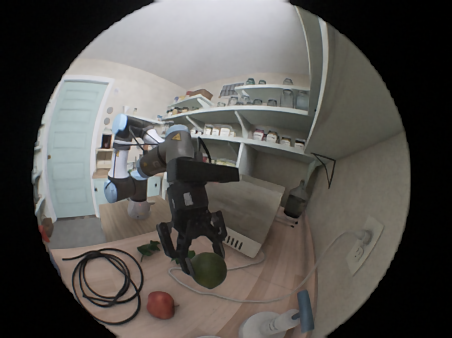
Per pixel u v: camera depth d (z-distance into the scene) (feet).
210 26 1.205
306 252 1.205
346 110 0.303
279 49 1.683
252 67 3.064
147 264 0.741
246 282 0.804
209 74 4.062
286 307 0.455
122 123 0.799
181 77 4.374
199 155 0.538
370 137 0.295
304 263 1.020
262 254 1.240
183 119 4.752
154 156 0.752
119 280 0.424
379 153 0.251
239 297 0.627
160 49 2.036
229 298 0.601
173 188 0.611
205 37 1.713
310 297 0.411
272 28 0.916
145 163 0.777
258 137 2.634
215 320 0.385
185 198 0.590
